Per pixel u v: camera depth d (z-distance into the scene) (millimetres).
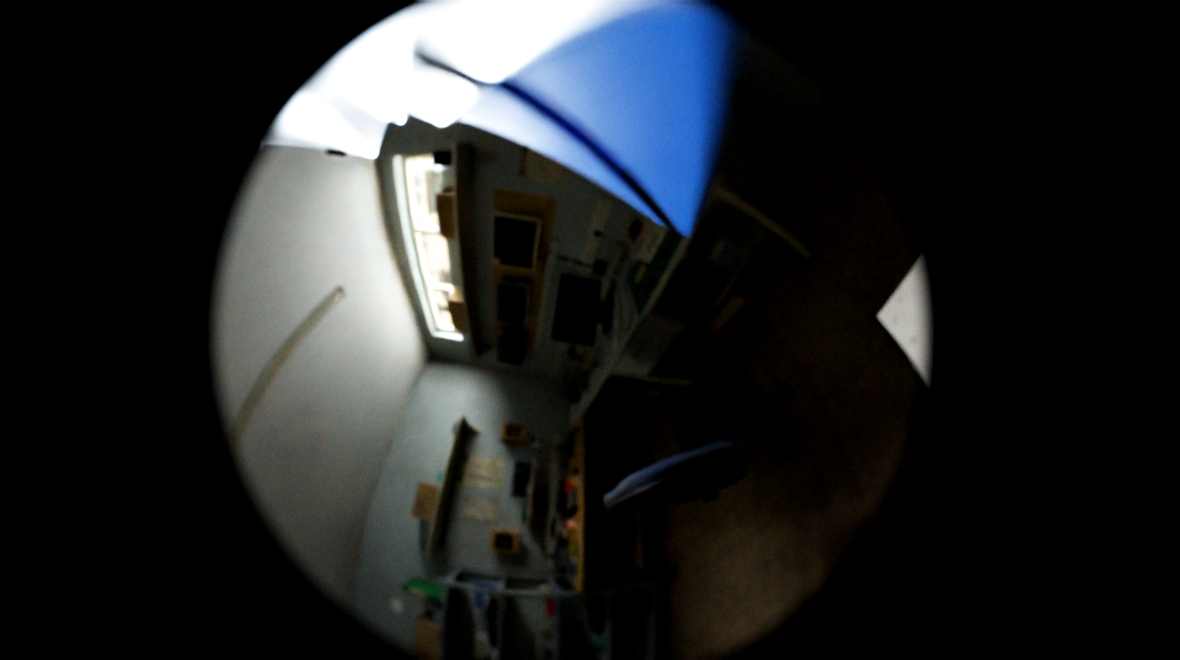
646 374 1394
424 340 2250
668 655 494
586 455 2095
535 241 1271
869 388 364
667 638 626
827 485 416
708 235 1125
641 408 2183
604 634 703
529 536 1442
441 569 1039
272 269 448
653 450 1816
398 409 1804
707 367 900
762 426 863
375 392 1436
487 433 2024
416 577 910
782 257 861
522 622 865
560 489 1657
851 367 460
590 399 1610
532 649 679
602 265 1524
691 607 680
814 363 646
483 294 1785
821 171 517
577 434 1697
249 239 281
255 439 336
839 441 439
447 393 2200
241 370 313
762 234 836
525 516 1427
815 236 642
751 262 1095
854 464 338
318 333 822
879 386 322
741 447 603
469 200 1175
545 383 2611
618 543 1505
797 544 404
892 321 114
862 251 404
